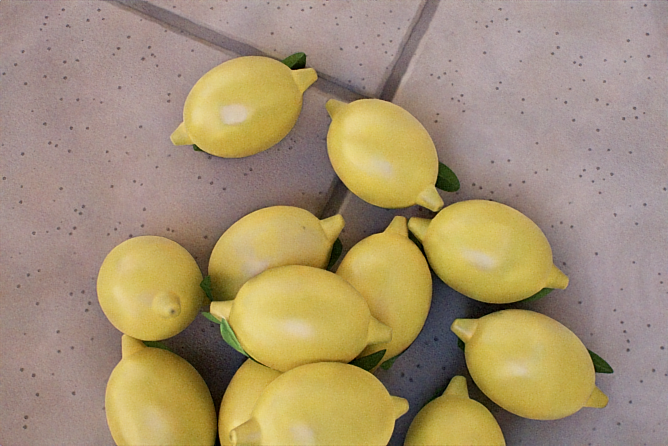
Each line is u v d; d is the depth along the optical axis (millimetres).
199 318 536
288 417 413
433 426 472
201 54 577
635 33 579
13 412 523
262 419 419
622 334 532
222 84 510
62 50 578
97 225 550
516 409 484
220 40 579
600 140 561
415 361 529
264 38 579
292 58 547
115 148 562
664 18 581
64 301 539
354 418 418
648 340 531
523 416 490
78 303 539
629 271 541
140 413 467
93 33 581
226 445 476
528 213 550
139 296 463
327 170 558
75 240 548
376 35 579
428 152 508
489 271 487
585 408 522
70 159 561
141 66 575
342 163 514
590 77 571
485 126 564
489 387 484
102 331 534
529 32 579
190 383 481
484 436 468
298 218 498
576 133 562
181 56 577
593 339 531
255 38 580
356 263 493
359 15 583
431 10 583
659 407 521
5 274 543
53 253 546
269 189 555
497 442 472
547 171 556
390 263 487
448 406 479
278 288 448
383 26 581
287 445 413
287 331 441
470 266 489
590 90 569
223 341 532
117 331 534
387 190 506
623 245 545
